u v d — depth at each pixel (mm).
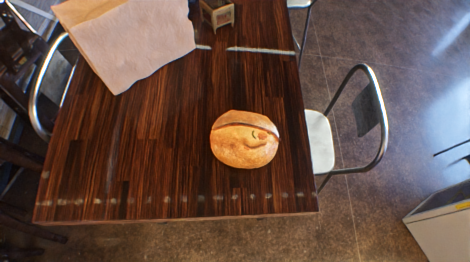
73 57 1705
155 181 628
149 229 1419
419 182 1903
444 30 2836
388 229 1713
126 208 592
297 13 2328
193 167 660
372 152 1908
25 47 855
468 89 2486
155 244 1399
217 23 806
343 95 2051
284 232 1568
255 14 914
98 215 573
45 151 1436
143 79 723
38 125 599
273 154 654
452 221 1337
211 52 806
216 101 743
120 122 663
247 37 860
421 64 2442
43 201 554
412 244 1710
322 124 1128
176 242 1426
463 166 2066
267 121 659
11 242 1220
